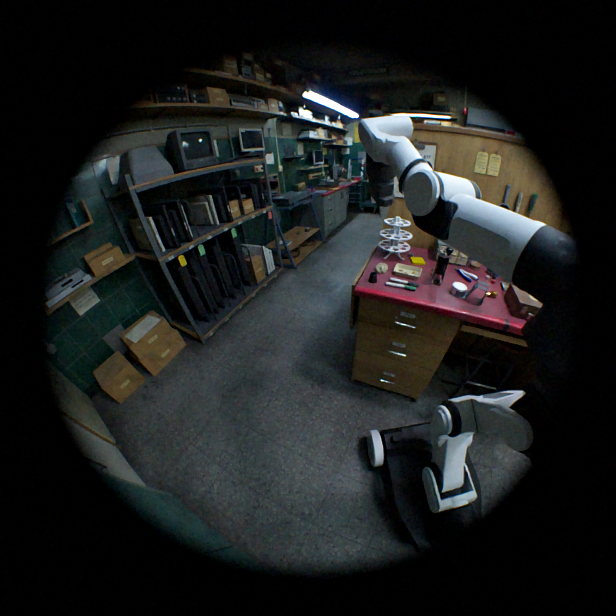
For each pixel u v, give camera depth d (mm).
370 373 1282
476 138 728
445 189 272
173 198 1756
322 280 2587
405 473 844
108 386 1256
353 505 869
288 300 2311
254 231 2946
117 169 1210
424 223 317
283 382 1514
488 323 702
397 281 920
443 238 296
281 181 3167
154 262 1771
